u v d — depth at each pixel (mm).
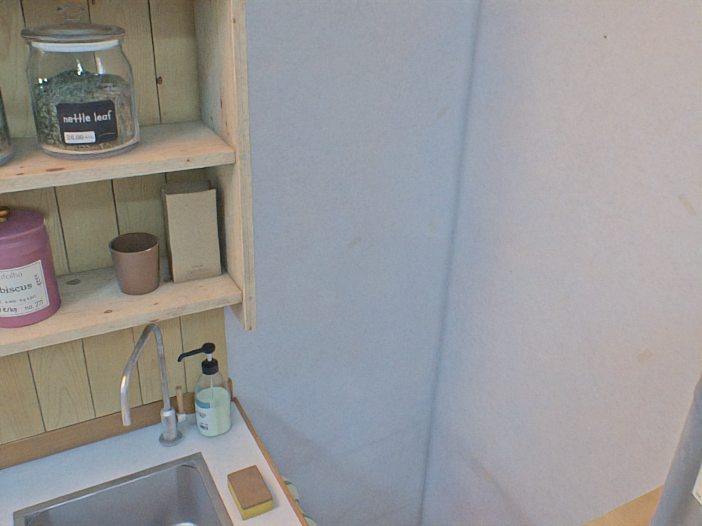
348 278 1532
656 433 1181
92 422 1342
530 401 1483
